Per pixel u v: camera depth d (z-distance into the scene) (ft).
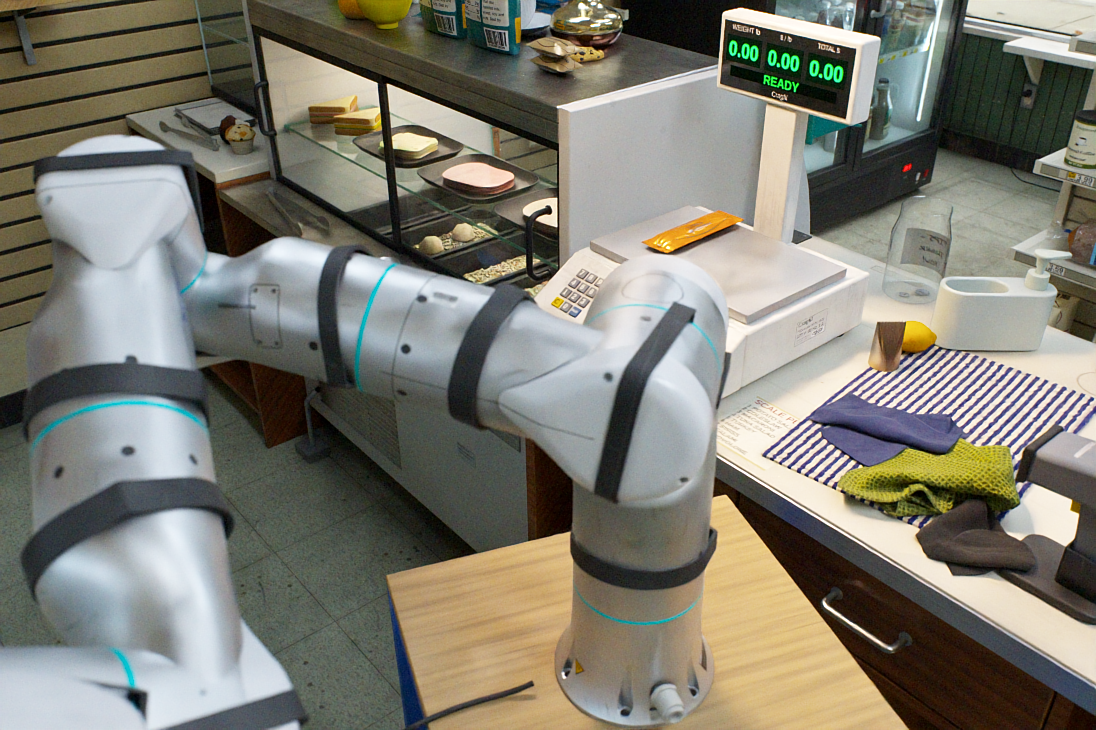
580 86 5.379
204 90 9.703
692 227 5.205
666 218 5.474
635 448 2.304
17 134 8.783
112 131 9.298
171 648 1.687
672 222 5.426
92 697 1.332
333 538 8.332
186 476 1.902
